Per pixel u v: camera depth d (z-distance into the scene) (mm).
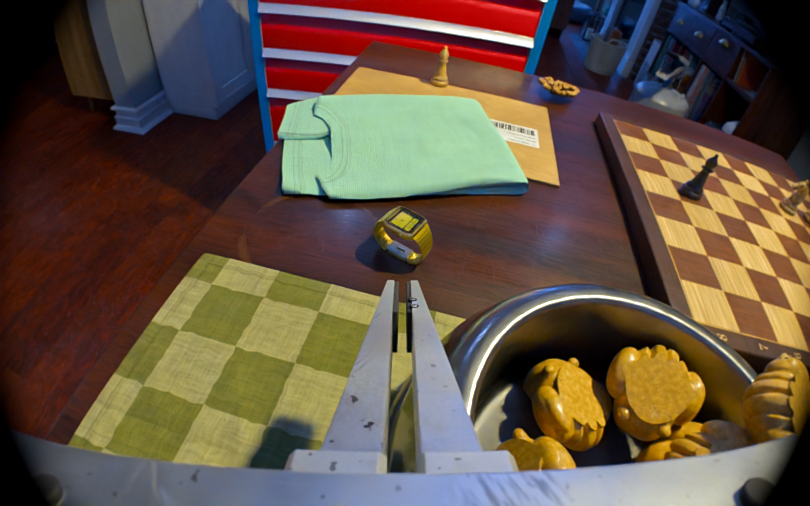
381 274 296
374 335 118
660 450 178
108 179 1447
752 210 411
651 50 2853
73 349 953
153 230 1290
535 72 2900
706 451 146
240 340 242
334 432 77
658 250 329
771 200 441
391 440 176
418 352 108
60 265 1132
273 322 254
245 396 218
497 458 66
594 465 201
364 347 111
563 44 3672
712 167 375
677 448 156
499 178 374
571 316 204
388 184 357
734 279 317
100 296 1080
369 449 72
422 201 365
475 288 298
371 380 95
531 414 219
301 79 897
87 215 1298
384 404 86
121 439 189
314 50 846
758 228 385
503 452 68
